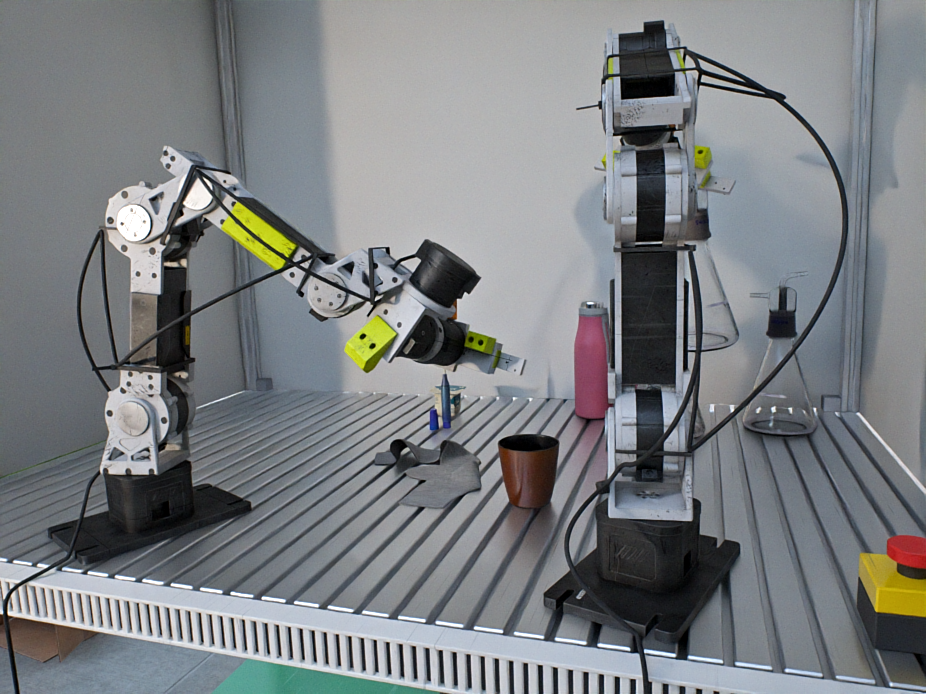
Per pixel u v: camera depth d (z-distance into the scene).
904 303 1.024
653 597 0.653
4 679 2.044
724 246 1.360
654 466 0.675
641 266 0.670
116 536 0.837
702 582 0.678
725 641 0.618
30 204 1.153
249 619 0.671
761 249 1.340
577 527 0.842
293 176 1.617
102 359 1.298
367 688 1.582
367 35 1.512
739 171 1.331
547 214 1.454
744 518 0.849
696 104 0.632
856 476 0.997
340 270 0.785
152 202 0.801
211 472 1.097
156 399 0.840
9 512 0.955
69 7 1.217
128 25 1.345
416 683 0.626
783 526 0.851
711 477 0.995
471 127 1.474
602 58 1.375
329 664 0.653
